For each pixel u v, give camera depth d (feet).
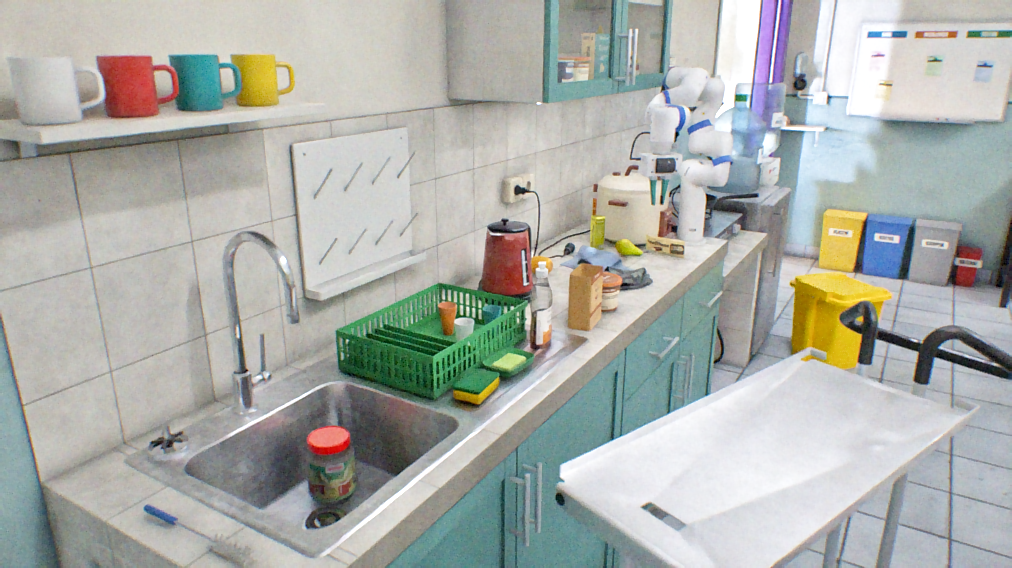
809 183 17.311
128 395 4.346
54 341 3.913
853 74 16.138
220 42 4.510
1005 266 15.371
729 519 3.377
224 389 4.965
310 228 5.359
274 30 4.850
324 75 5.304
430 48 6.321
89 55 3.841
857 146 16.542
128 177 4.119
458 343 5.068
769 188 12.265
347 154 5.566
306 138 5.229
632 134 10.763
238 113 3.945
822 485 3.637
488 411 4.738
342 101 5.506
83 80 3.835
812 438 4.070
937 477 8.782
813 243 17.635
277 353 5.334
